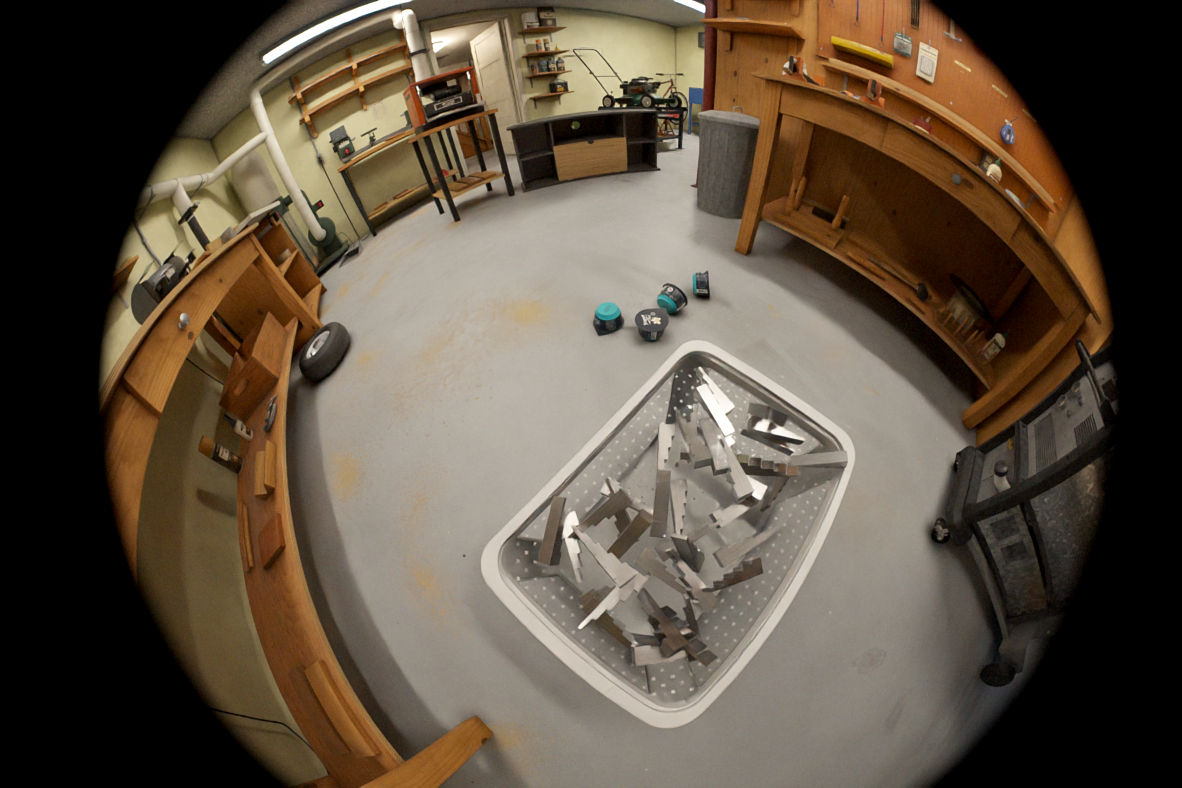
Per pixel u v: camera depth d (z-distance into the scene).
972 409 0.551
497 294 1.081
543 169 1.921
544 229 1.376
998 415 0.435
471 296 1.095
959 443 0.562
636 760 0.282
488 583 0.321
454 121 1.095
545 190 1.786
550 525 0.368
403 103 1.362
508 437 0.737
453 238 1.481
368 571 0.529
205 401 0.394
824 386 0.753
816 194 1.111
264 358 0.566
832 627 0.402
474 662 0.428
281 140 0.674
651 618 0.289
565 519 0.382
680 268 1.091
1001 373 0.463
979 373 0.495
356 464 0.702
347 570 0.521
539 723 0.347
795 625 0.429
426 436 0.752
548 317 0.970
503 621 0.490
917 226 0.736
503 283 1.120
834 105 0.406
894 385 0.729
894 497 0.537
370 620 0.451
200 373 0.381
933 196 0.556
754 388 0.477
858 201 0.939
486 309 1.034
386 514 0.623
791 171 1.124
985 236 0.400
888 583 0.417
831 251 0.848
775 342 0.855
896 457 0.597
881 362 0.786
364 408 0.826
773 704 0.324
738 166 1.082
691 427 0.409
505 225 1.473
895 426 0.650
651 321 0.845
